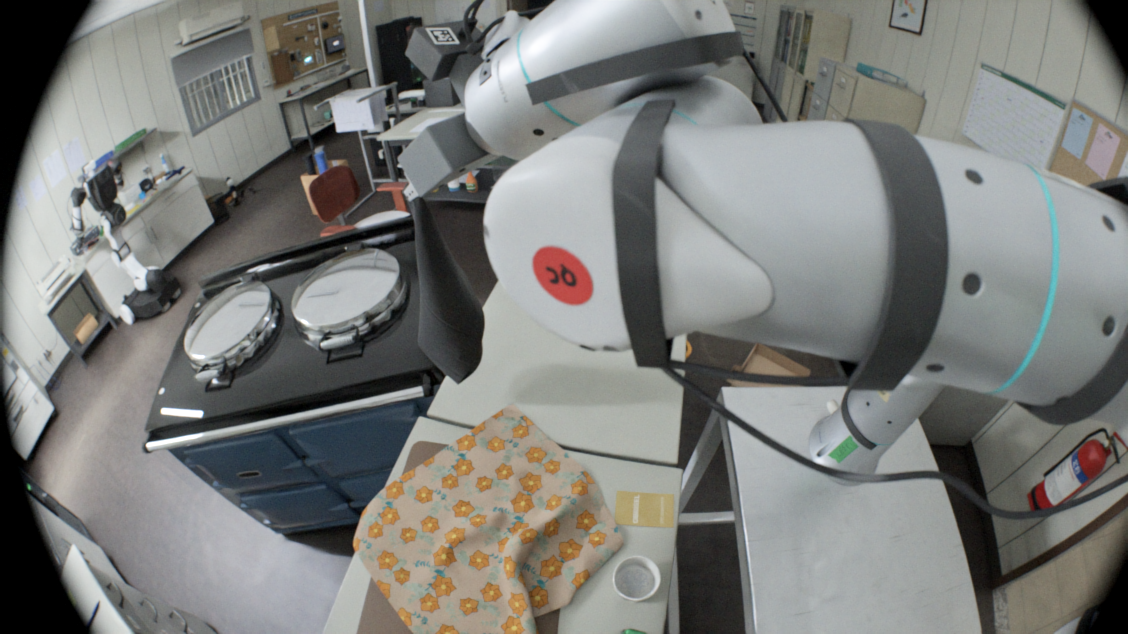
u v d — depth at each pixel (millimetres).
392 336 987
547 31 223
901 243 105
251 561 1168
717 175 139
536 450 636
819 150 126
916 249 103
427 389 869
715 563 1333
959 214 98
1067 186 79
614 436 662
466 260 2660
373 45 5620
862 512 585
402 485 575
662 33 191
